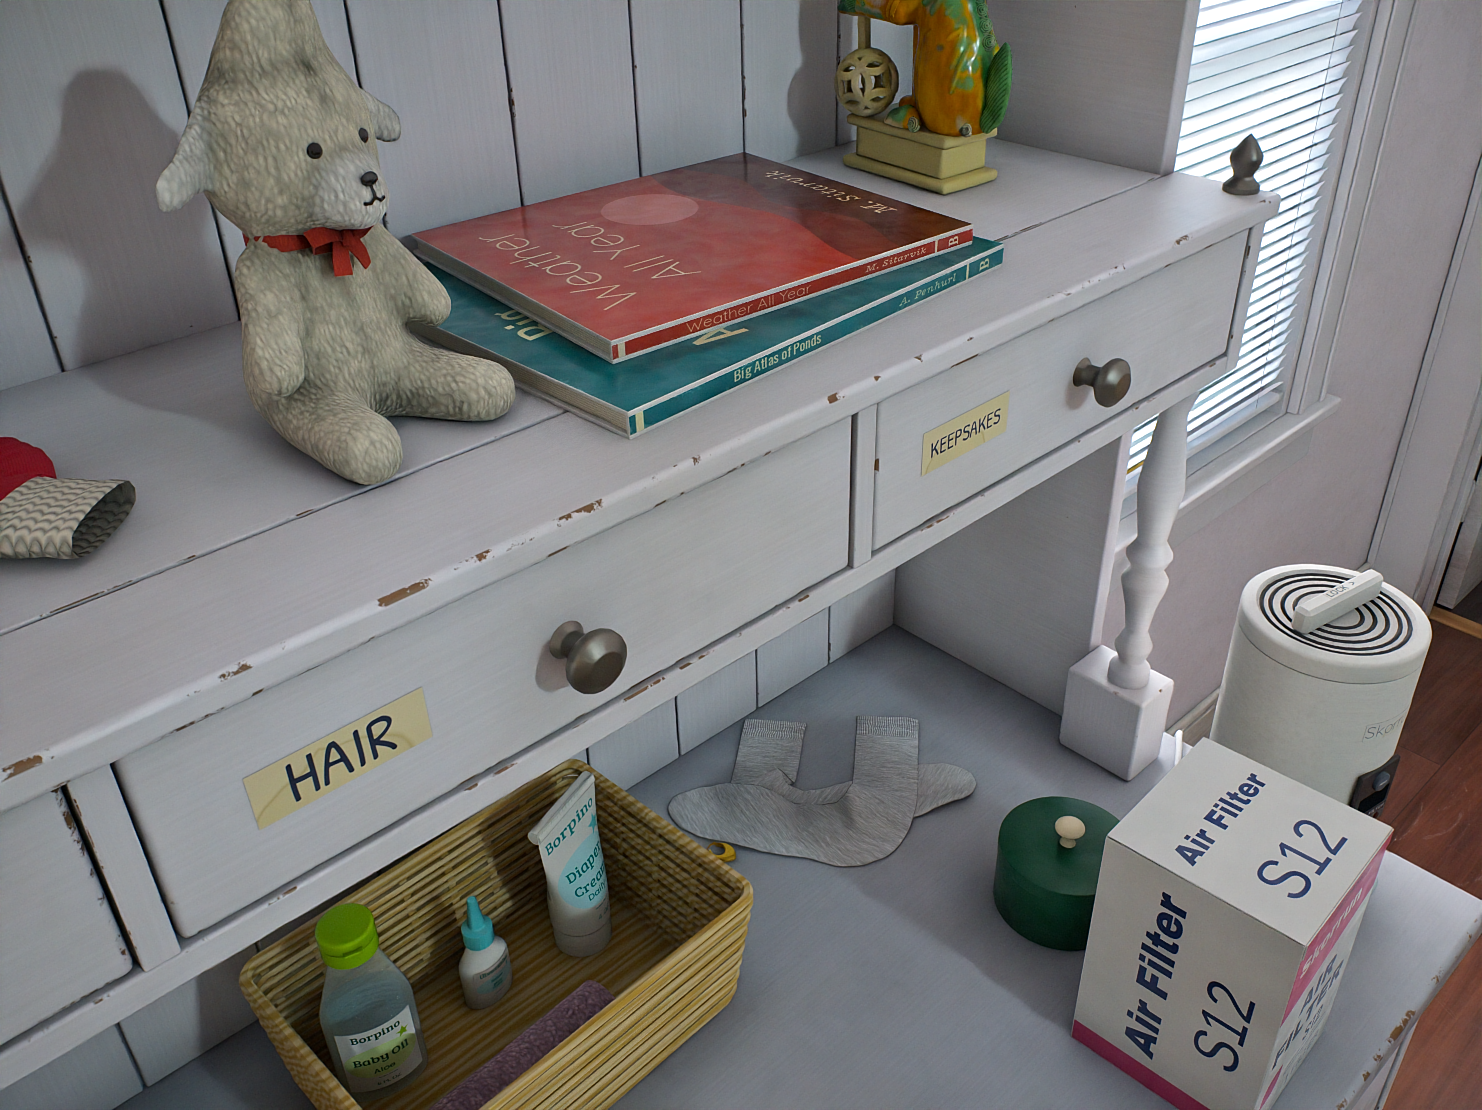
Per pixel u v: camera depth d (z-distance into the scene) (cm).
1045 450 77.6
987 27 81.1
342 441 52.5
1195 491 190.3
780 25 88.8
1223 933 74.2
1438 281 238.5
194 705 43.0
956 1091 84.7
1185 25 83.5
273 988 83.5
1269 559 233.3
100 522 51.5
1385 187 204.3
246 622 45.8
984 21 81.1
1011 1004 90.4
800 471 62.0
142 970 46.9
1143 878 77.0
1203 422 203.0
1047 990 91.3
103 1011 46.1
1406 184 209.8
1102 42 88.1
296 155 49.8
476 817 92.2
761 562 62.6
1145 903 77.7
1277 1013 73.7
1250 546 224.2
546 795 96.4
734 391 60.9
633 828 94.2
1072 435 79.2
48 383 63.8
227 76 49.1
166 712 42.3
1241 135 168.3
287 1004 84.4
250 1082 86.7
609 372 59.8
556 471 54.7
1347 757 87.6
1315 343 203.6
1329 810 79.0
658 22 81.7
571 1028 84.3
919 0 82.5
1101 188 86.3
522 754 56.4
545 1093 76.5
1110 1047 85.5
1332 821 78.2
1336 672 84.0
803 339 63.3
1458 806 231.3
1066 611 111.0
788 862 102.3
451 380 57.4
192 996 86.0
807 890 99.8
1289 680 86.1
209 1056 88.5
